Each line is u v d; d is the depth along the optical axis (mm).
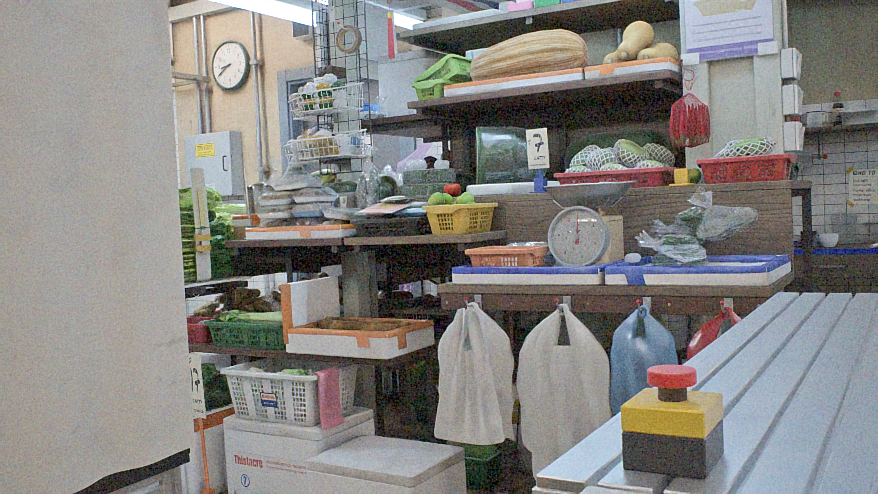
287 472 2704
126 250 1123
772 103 2491
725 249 2414
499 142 2866
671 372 671
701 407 652
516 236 2756
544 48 2799
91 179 1089
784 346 1223
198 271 3054
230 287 3317
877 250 3550
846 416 794
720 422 689
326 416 2673
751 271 2003
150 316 1156
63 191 1041
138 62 1147
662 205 2501
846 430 748
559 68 2805
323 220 2986
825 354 1097
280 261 3184
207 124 6070
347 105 3178
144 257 1148
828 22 3970
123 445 1122
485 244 2711
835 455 679
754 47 2502
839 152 3984
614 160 2697
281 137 5734
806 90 4042
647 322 2098
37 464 995
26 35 994
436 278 5200
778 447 710
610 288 2187
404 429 3671
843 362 1040
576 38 2804
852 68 3930
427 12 5110
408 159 5178
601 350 2171
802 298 1671
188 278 3030
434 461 2466
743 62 2552
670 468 655
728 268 2031
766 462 673
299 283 2846
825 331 1273
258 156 5796
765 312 1506
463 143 3383
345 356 2679
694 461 644
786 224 2324
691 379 668
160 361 1173
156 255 1172
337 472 2484
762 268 1990
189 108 6214
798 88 2477
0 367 964
